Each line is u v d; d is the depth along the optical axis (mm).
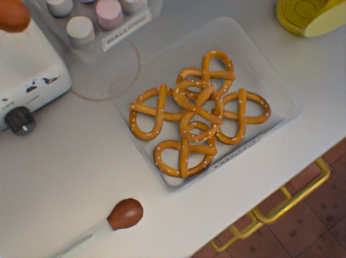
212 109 477
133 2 502
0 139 471
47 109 485
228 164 473
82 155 469
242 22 537
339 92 509
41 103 454
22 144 470
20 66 427
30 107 447
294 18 534
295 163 477
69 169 463
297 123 493
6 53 431
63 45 514
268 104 486
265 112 482
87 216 447
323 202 1383
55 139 474
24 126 424
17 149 468
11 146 469
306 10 538
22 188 454
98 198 454
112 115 486
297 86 510
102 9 494
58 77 436
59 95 467
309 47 529
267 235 1339
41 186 455
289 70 516
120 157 470
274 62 519
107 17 493
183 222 449
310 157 480
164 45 521
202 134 457
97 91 496
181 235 444
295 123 493
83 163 466
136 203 428
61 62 435
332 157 1437
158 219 449
